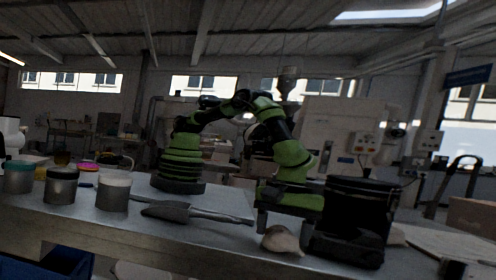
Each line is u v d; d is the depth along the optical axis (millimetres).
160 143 6855
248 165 4809
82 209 587
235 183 2201
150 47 4309
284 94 4590
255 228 569
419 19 3928
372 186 478
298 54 5771
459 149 5161
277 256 436
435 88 2614
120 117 7166
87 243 550
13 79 8203
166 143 6304
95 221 519
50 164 1201
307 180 811
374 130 2791
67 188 605
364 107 2809
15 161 696
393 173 4937
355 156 2856
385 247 486
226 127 6342
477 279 387
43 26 5544
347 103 2854
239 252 437
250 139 4783
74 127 7612
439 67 2613
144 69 6471
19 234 633
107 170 1182
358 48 5127
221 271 469
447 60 2574
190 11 4271
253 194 946
